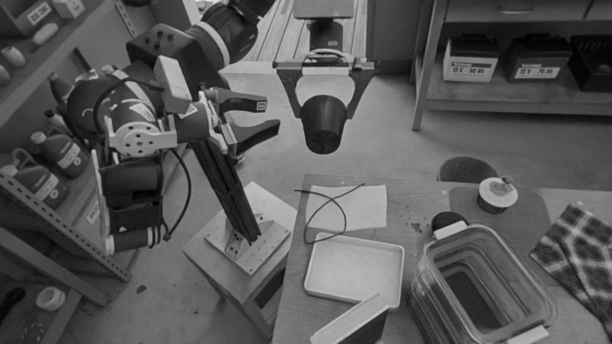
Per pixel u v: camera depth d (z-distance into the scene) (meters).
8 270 1.444
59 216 1.300
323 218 0.902
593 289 0.728
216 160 0.890
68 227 1.342
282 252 1.214
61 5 1.346
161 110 0.688
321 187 0.962
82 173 1.456
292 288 0.799
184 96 0.428
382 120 2.227
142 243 0.596
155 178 0.518
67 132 1.552
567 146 1.973
